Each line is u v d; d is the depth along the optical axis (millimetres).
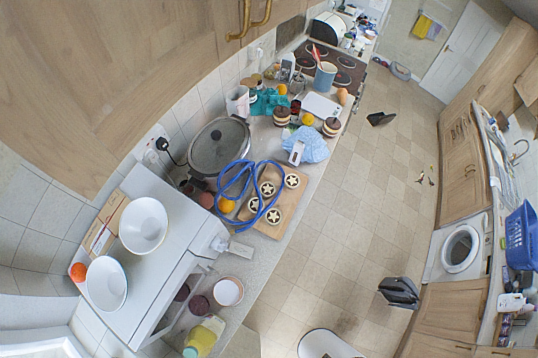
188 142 865
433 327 918
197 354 337
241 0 249
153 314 386
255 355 871
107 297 369
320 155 875
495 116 1231
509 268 593
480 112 1258
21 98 75
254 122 962
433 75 2394
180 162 861
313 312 1370
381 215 1714
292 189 799
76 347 321
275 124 943
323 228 1662
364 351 1196
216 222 491
